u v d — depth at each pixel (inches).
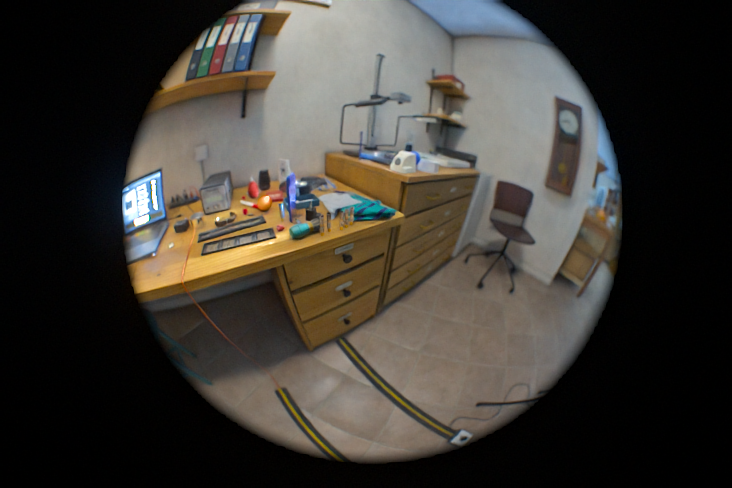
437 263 52.19
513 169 54.24
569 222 37.56
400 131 55.74
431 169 29.89
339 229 20.74
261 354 24.59
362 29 30.15
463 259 63.78
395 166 27.16
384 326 37.35
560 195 39.76
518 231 46.59
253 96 25.30
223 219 19.17
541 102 35.15
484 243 70.41
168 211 17.81
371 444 10.32
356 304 30.60
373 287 33.04
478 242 72.79
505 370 21.60
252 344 25.96
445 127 71.91
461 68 55.42
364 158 37.25
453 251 59.84
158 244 10.05
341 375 24.81
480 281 48.68
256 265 13.93
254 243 16.04
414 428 13.55
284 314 36.14
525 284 48.49
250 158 30.98
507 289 47.46
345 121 42.17
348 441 10.68
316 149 40.63
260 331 29.79
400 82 46.73
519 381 16.87
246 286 39.65
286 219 21.46
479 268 58.71
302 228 17.76
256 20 10.45
